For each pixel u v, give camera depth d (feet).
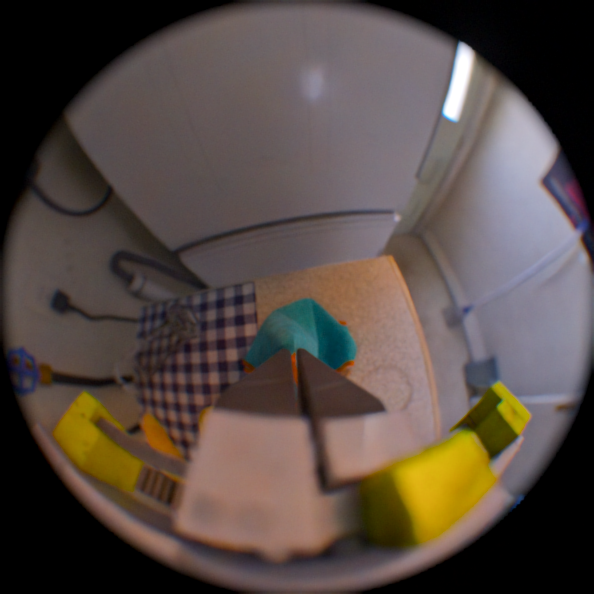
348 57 0.192
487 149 1.125
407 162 0.732
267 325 0.547
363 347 0.733
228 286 0.901
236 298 0.869
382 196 1.018
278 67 0.248
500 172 1.138
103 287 0.691
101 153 0.238
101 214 0.606
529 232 0.998
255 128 0.522
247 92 0.341
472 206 2.320
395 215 1.217
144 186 0.571
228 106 0.382
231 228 1.105
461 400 2.579
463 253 3.084
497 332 2.166
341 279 0.878
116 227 0.795
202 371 0.720
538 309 1.004
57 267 0.277
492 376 2.069
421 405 0.584
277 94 0.377
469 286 3.071
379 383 0.659
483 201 1.940
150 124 0.294
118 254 0.709
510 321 1.779
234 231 1.205
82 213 0.345
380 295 0.828
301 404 0.197
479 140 1.171
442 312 3.604
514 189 0.997
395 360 0.693
